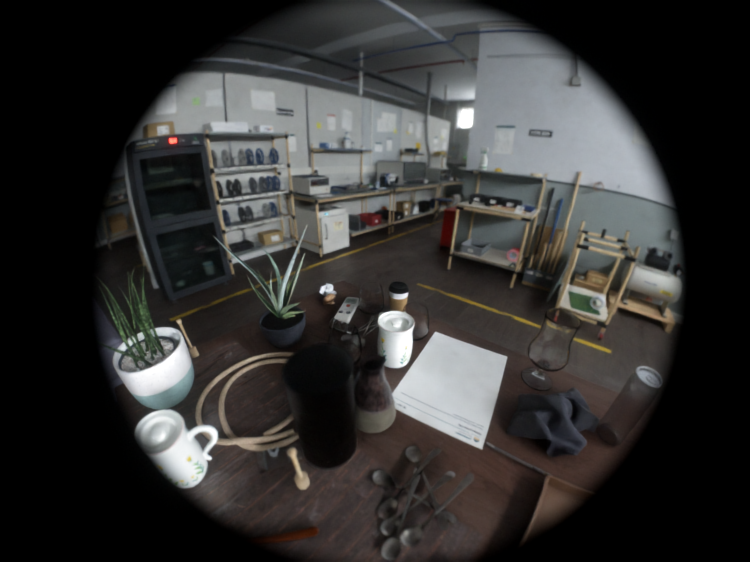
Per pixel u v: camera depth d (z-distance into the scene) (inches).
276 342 25.44
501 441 18.36
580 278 99.81
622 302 88.65
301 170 131.72
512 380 23.95
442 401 21.71
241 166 96.96
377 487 15.33
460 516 13.79
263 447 16.79
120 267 110.96
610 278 86.82
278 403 20.71
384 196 194.68
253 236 123.34
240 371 22.99
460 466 16.71
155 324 73.75
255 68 171.20
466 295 99.12
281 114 114.03
